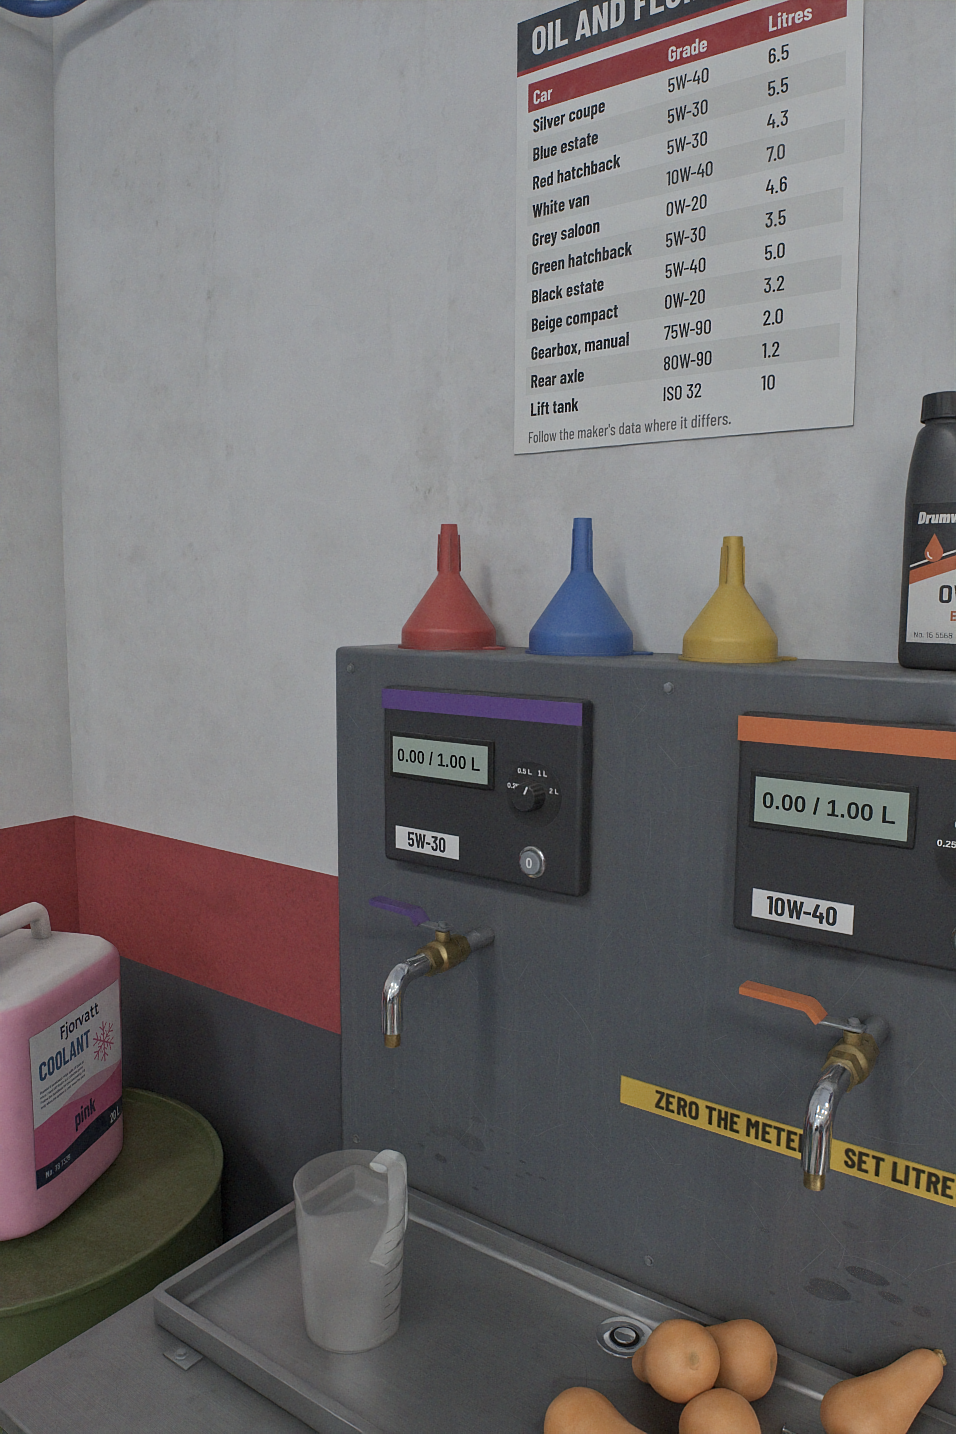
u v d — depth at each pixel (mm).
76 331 1715
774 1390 930
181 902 1687
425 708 1111
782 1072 933
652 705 977
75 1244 1295
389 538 1346
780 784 879
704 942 968
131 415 1646
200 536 1571
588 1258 1083
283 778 1511
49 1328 1176
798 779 870
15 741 1749
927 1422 862
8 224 1660
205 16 1463
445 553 1183
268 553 1485
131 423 1647
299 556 1448
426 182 1257
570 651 1048
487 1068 1140
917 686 832
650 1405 914
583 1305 1052
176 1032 1732
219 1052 1667
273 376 1446
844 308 976
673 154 1062
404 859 1151
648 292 1094
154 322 1591
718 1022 967
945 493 848
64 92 1681
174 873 1691
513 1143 1129
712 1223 990
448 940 1052
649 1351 880
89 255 1676
